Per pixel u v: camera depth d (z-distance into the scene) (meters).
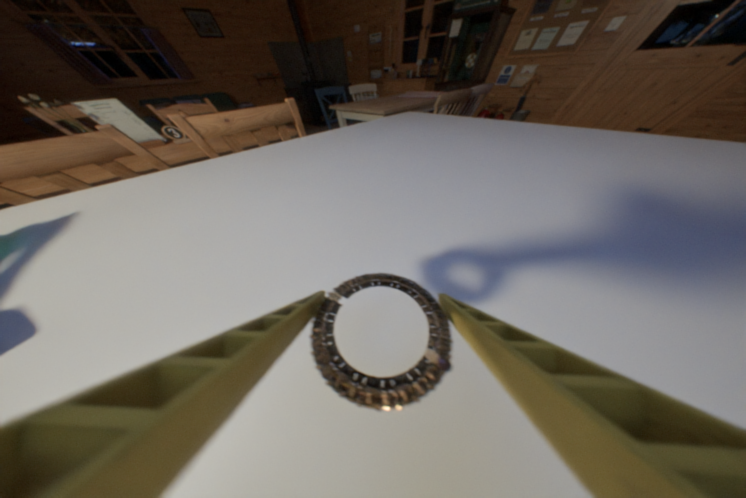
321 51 3.407
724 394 0.113
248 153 0.509
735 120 1.442
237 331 0.054
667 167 0.331
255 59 3.032
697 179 0.296
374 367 0.132
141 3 2.116
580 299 0.161
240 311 0.168
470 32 1.948
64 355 0.147
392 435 0.107
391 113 1.402
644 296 0.160
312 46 3.389
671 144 0.409
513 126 0.581
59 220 0.299
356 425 0.111
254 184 0.362
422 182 0.334
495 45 1.953
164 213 0.299
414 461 0.099
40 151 0.352
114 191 0.370
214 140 0.908
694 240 0.203
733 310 0.148
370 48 2.772
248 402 0.121
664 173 0.316
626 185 0.293
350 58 3.156
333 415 0.114
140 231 0.266
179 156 0.744
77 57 2.043
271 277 0.194
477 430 0.107
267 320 0.065
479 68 2.110
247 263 0.210
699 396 0.113
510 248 0.208
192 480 0.098
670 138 0.437
